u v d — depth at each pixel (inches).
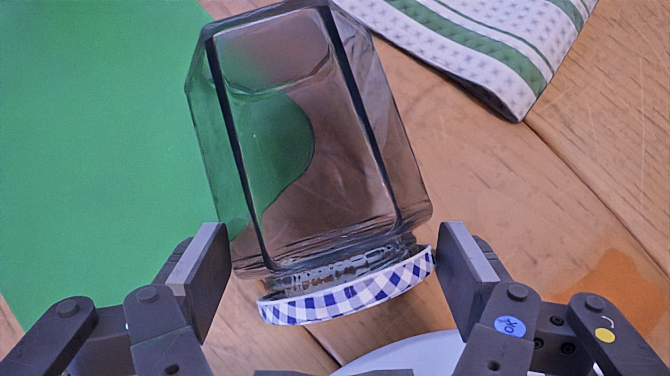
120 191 6.99
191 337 2.70
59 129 7.29
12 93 7.51
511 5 7.29
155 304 3.32
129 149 7.16
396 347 4.98
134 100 7.36
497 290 3.50
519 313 3.18
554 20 6.95
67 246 6.80
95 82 7.48
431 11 7.44
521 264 6.64
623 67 7.39
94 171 7.09
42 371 2.50
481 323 3.09
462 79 7.01
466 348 2.59
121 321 3.35
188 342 2.65
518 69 6.76
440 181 6.98
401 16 7.47
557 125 7.15
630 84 7.31
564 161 7.12
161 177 7.02
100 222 6.88
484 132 7.15
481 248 4.58
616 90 7.28
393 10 7.49
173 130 7.21
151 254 6.74
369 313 6.54
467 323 3.93
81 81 7.50
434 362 4.94
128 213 6.90
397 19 7.46
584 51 7.47
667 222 6.69
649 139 7.05
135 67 7.52
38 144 7.24
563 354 3.23
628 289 6.47
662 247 6.60
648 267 6.53
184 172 7.03
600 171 6.94
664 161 6.95
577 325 3.09
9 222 6.92
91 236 6.83
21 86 7.54
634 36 7.55
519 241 6.72
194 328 3.92
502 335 2.70
